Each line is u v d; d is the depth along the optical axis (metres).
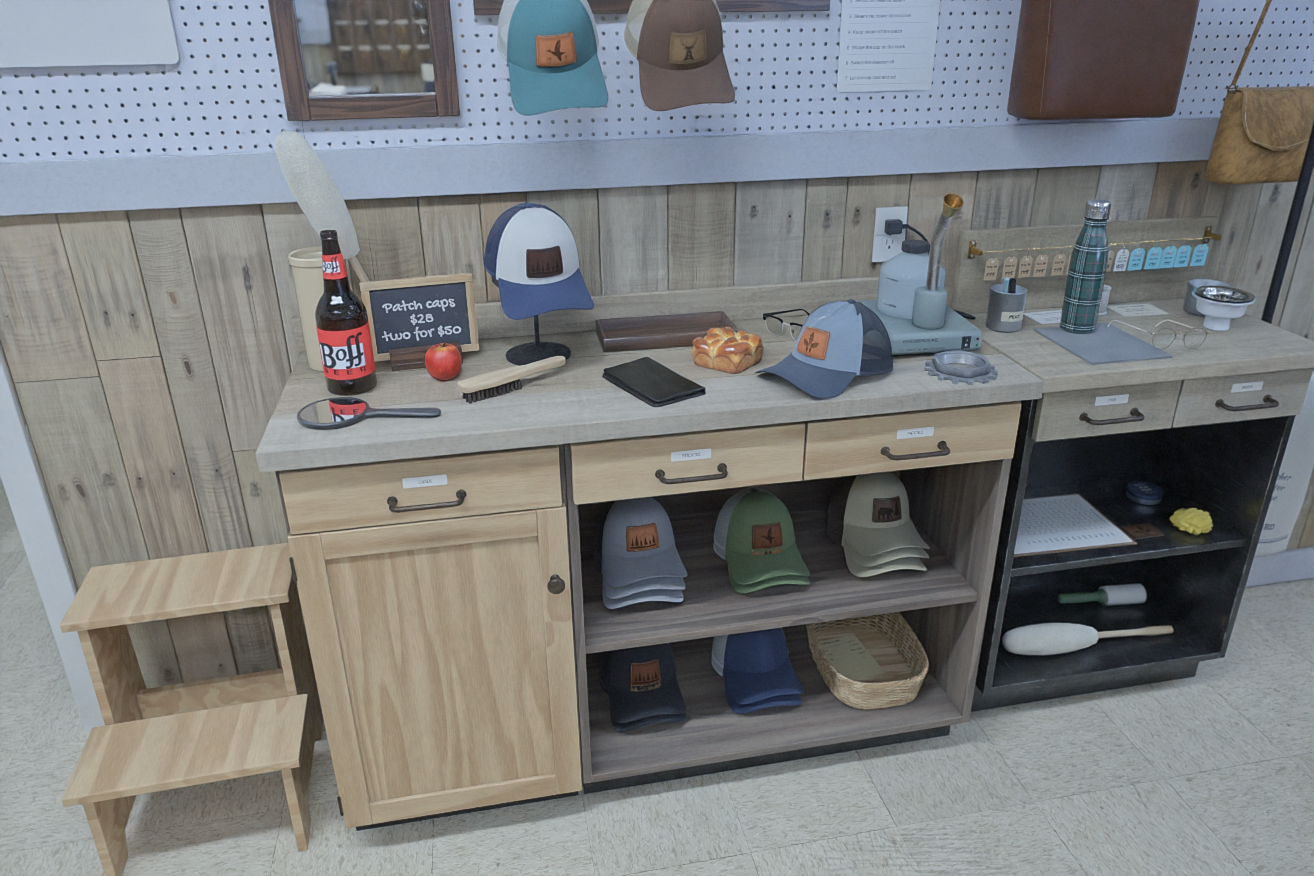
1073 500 2.255
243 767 1.749
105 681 1.839
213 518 1.975
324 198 1.613
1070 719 2.189
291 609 1.967
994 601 2.027
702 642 2.284
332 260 1.568
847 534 2.036
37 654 2.432
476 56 1.717
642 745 1.975
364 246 1.813
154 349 1.812
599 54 1.758
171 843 1.889
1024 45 1.808
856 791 1.998
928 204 2.012
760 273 1.999
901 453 1.713
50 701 2.270
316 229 1.653
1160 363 1.816
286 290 1.819
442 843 1.884
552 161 1.801
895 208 1.995
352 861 1.847
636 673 2.032
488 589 1.661
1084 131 1.995
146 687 2.103
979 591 1.923
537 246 1.644
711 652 2.249
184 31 1.610
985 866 1.826
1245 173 1.990
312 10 1.628
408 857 1.854
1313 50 2.047
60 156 1.648
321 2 1.626
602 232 1.895
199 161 1.678
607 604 1.888
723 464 1.644
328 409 1.570
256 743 1.805
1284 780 2.017
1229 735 2.139
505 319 1.904
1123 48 1.802
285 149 1.560
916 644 2.162
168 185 1.684
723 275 1.984
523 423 1.539
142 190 1.679
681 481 1.601
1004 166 1.991
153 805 1.978
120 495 1.914
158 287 1.770
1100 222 1.874
